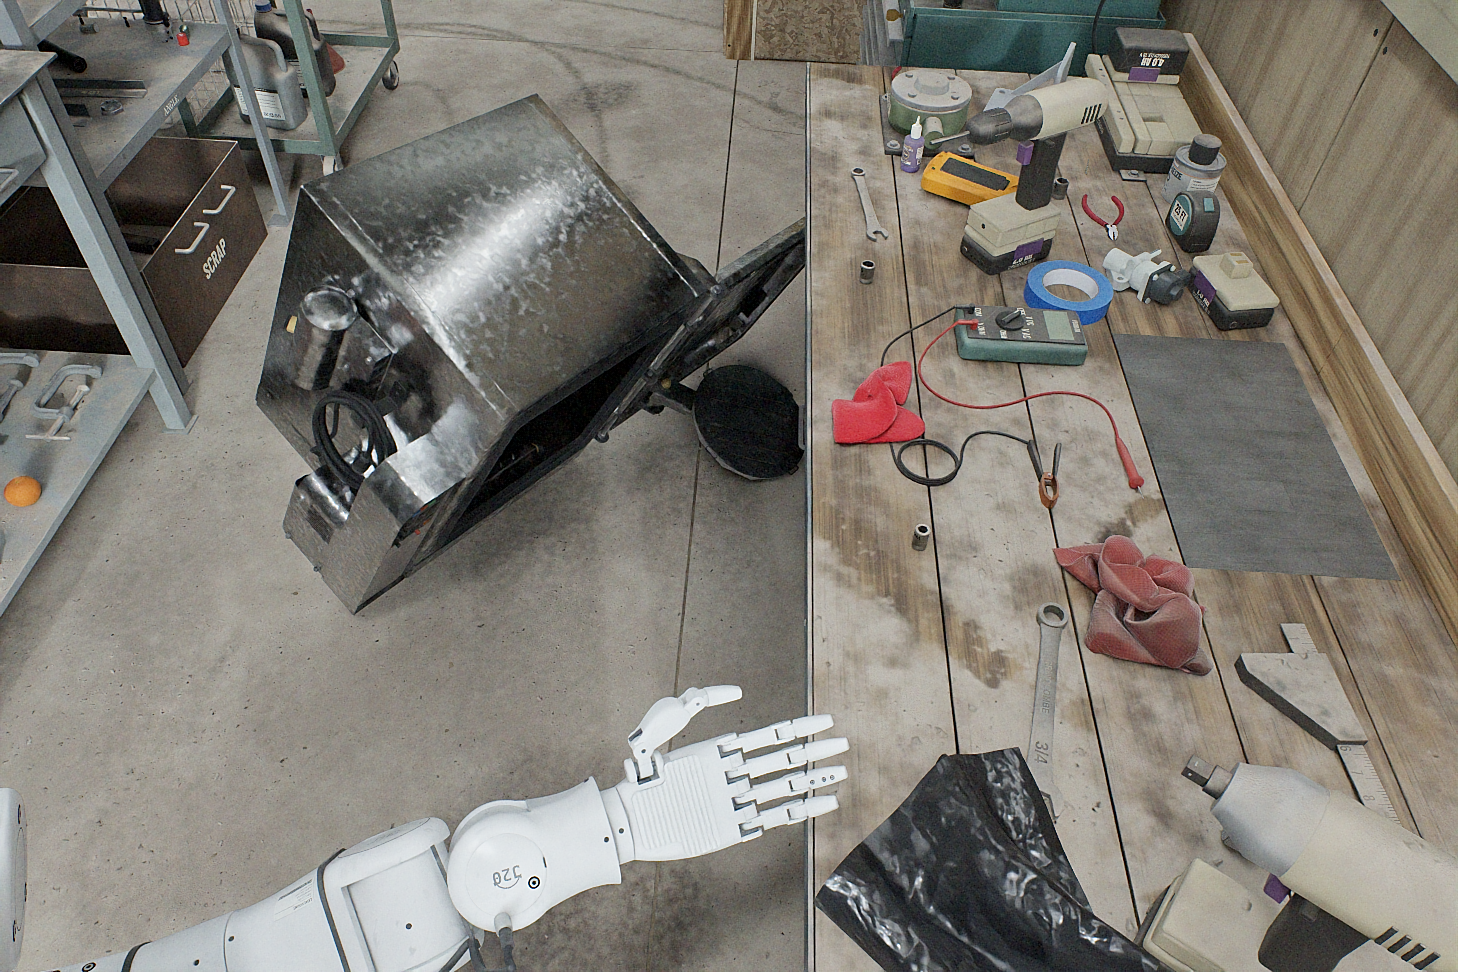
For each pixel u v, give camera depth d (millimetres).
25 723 1990
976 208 1507
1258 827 678
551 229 1828
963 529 1194
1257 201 1593
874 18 2463
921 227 1617
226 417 2577
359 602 2050
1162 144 1705
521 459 2288
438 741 1990
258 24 3240
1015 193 1538
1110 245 1598
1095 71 1866
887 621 1103
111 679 2061
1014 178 1653
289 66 3190
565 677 2095
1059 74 1734
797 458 2506
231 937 696
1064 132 1431
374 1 4263
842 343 1417
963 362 1397
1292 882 675
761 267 2105
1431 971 646
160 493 2400
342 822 1874
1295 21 1567
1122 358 1411
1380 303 1314
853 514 1205
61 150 2022
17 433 2237
